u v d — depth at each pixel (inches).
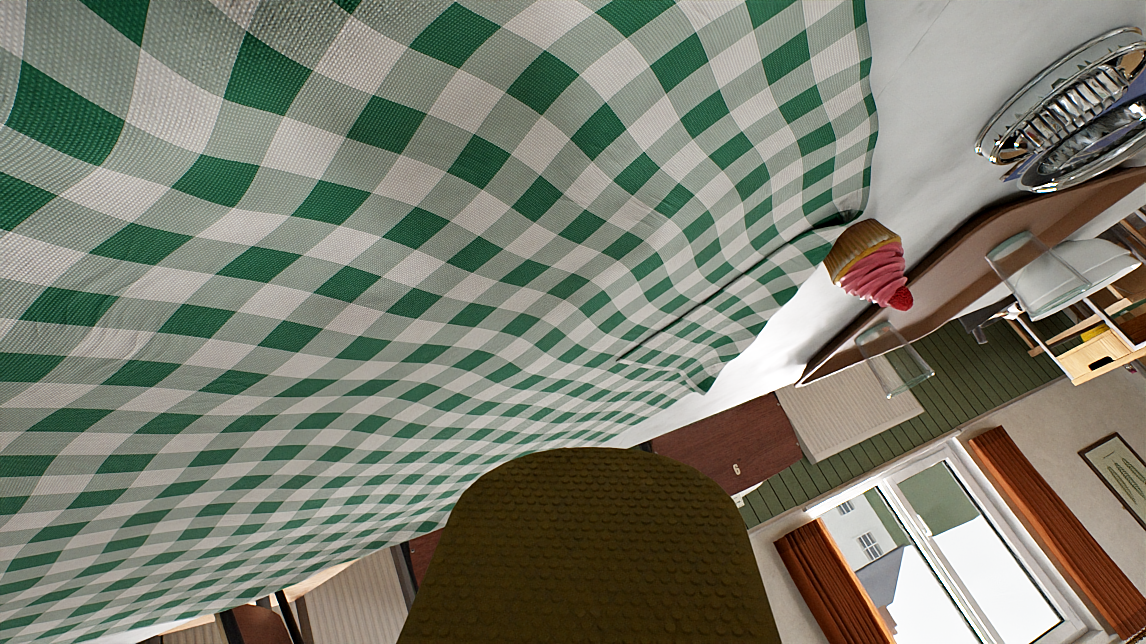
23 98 6.12
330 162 8.92
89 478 13.49
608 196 12.73
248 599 27.23
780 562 140.40
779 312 25.22
